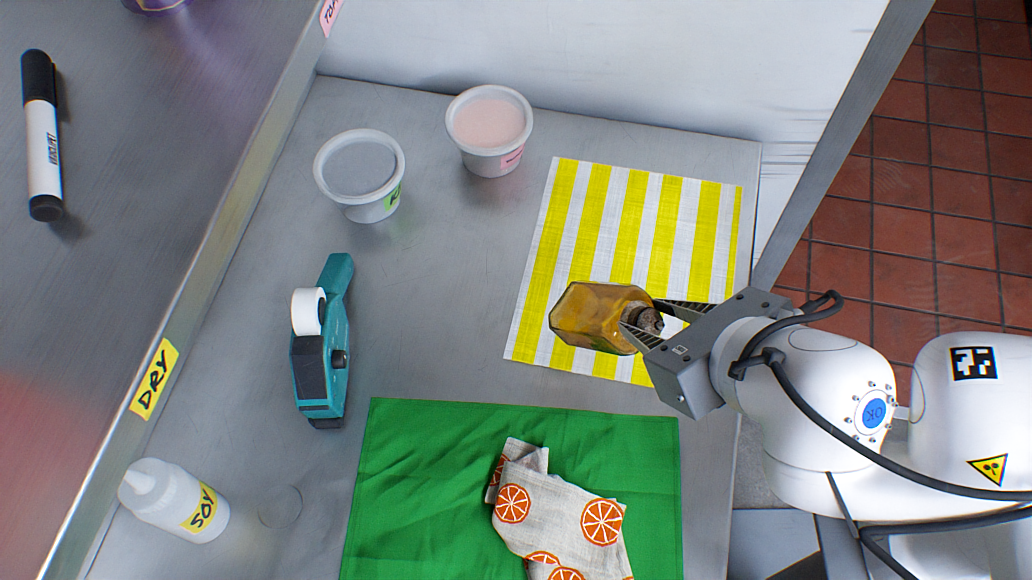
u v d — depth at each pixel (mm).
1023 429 457
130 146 492
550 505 836
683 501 868
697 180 1078
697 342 601
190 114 504
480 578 831
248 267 1028
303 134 1137
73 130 500
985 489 454
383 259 1030
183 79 519
